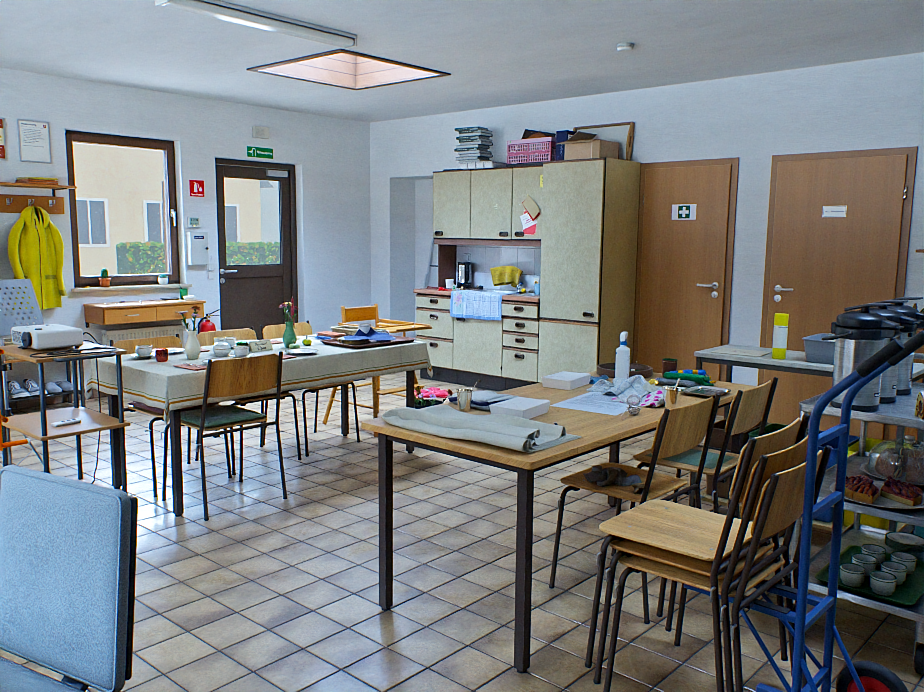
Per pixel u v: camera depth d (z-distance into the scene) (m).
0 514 1.895
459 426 2.813
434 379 8.054
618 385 3.586
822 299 6.005
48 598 1.812
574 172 6.675
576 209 6.696
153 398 4.059
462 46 5.351
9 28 5.068
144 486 4.652
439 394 7.228
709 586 2.351
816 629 3.046
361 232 9.136
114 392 4.346
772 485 2.162
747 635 2.990
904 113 5.574
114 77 6.613
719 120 6.424
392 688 2.619
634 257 6.984
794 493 2.314
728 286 6.486
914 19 4.653
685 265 6.692
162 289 7.442
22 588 1.856
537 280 7.697
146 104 7.166
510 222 7.452
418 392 5.808
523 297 7.125
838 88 5.832
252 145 7.990
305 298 8.649
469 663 2.771
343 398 5.782
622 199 6.745
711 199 6.493
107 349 4.012
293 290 8.658
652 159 6.835
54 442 5.600
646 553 2.475
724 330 6.542
